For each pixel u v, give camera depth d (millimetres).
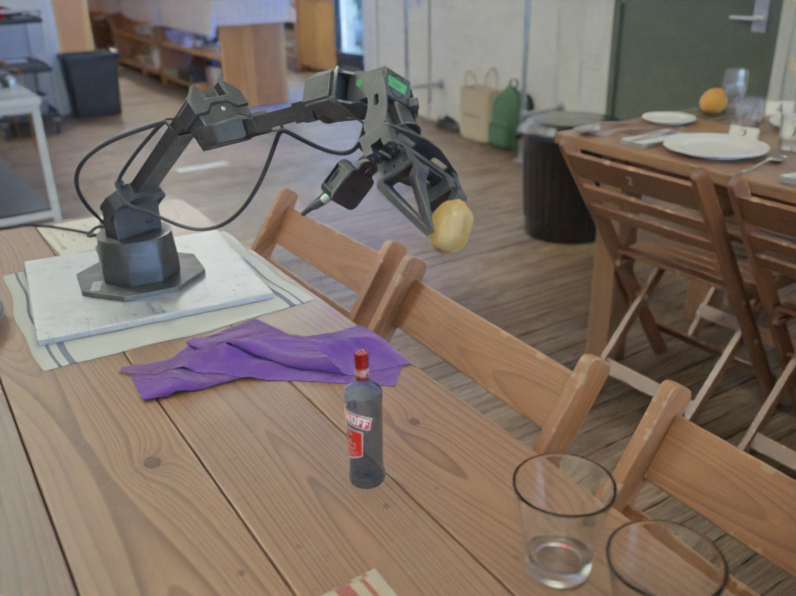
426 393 1014
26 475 870
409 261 1301
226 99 1107
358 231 3924
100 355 1125
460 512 799
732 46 3804
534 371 1069
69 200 4518
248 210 4278
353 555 745
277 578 720
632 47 4305
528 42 4852
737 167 2003
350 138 5867
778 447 2023
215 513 805
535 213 3709
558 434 983
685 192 1854
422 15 6238
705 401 2209
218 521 794
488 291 3209
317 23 8564
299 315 1239
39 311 1240
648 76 4261
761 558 1790
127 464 885
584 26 4864
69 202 4481
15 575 730
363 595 688
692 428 905
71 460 894
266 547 757
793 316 2019
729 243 1944
